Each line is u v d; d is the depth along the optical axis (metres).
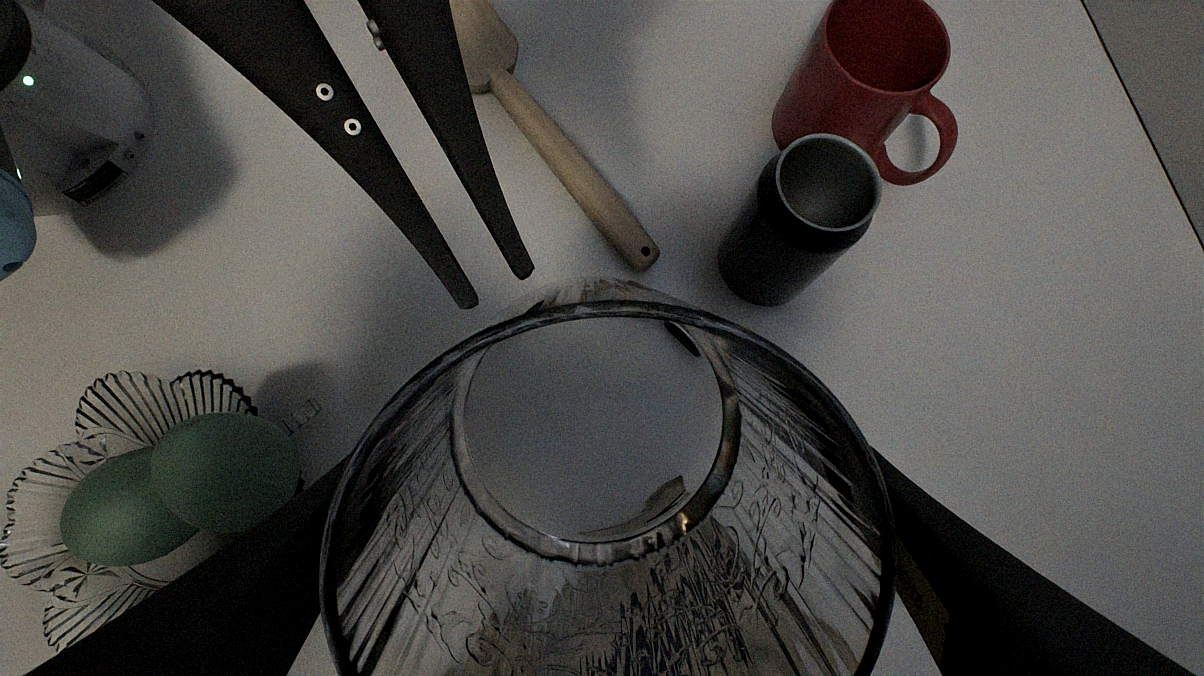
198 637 0.067
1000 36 0.516
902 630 0.389
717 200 0.457
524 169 0.451
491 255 0.432
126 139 0.413
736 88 0.483
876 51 0.442
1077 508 0.417
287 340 0.406
